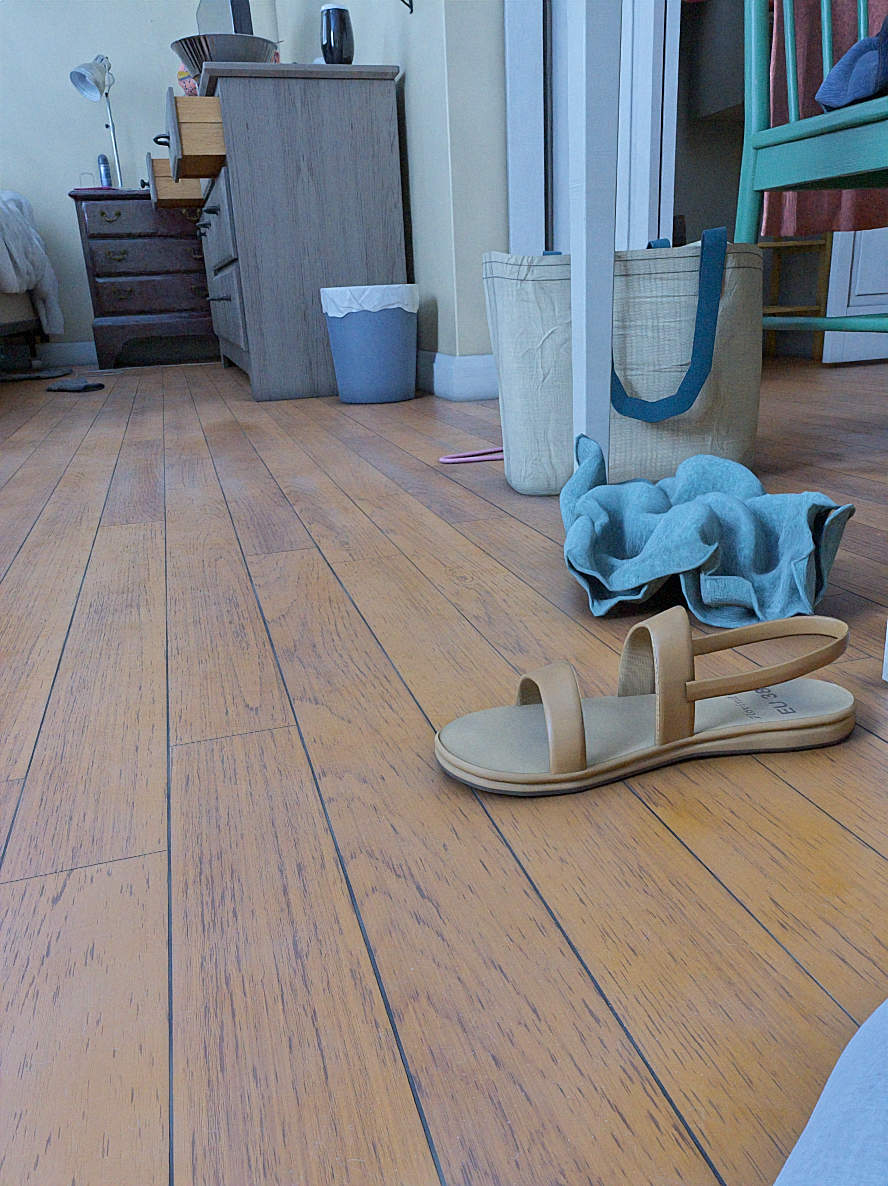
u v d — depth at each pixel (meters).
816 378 2.414
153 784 0.542
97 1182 0.300
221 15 3.249
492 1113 0.316
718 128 3.121
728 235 3.243
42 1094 0.334
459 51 2.098
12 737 0.611
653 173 1.933
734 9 2.639
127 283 4.025
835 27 1.392
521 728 0.558
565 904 0.419
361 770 0.546
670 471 1.232
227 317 2.909
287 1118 0.318
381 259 2.521
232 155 2.344
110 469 1.594
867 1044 0.264
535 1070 0.332
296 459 1.606
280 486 1.382
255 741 0.588
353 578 0.916
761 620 0.747
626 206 2.018
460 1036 0.349
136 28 4.142
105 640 0.780
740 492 0.857
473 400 2.328
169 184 3.323
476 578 0.897
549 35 2.157
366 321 2.274
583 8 0.892
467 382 2.311
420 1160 0.301
